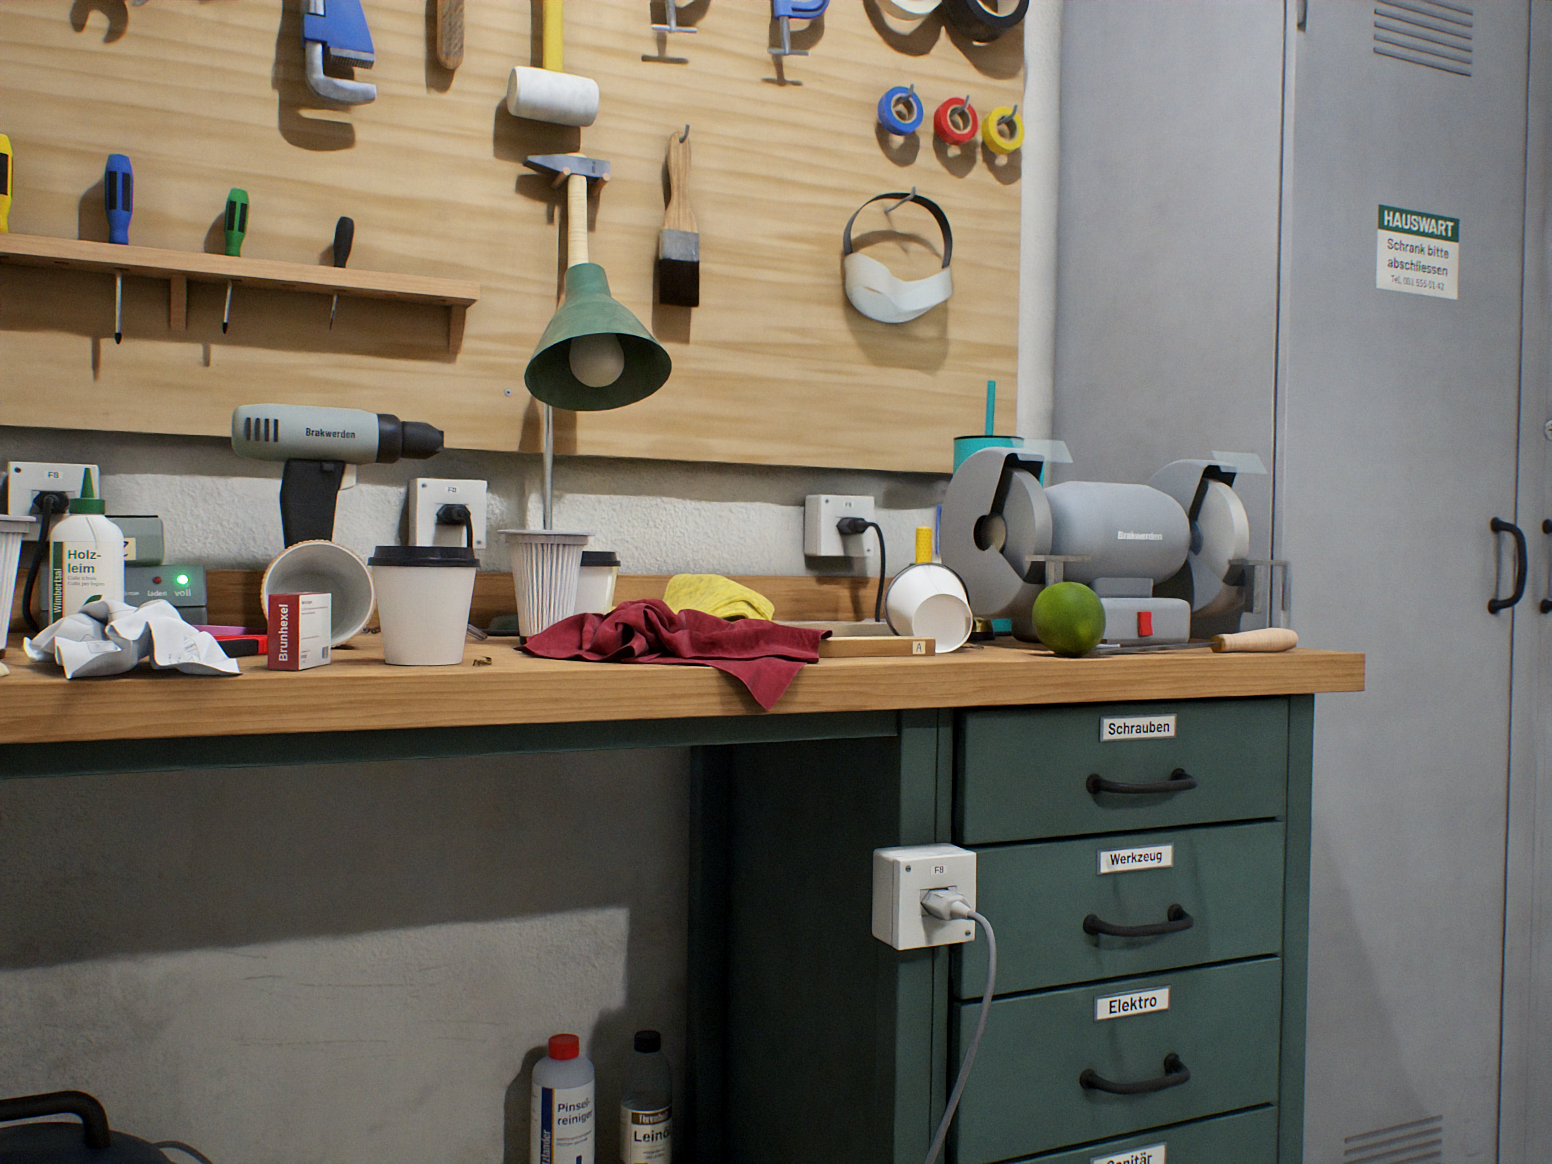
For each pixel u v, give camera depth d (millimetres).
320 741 1035
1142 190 1836
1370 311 1662
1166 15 1795
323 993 1586
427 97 1570
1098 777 1327
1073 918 1324
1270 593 1628
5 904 1443
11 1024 1445
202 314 1472
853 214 1783
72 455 1458
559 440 1651
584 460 1706
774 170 1767
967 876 1227
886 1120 1277
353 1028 1604
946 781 1276
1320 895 1652
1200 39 1736
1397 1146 1724
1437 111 1704
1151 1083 1317
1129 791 1301
